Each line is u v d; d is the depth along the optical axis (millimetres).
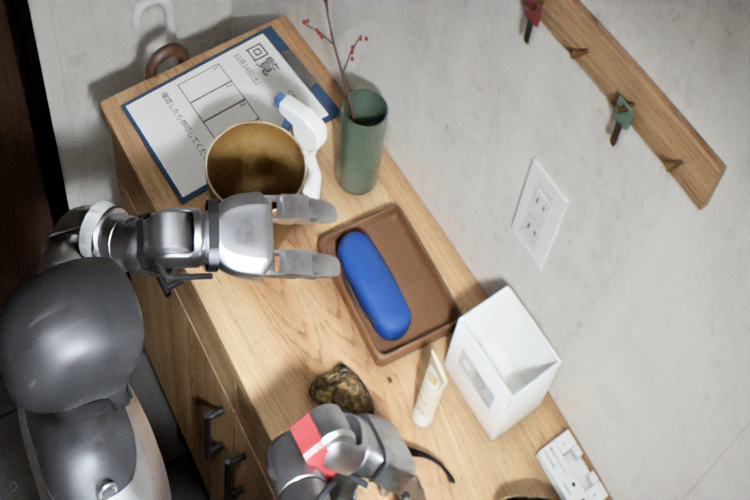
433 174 1212
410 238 1226
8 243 2151
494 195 1070
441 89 1116
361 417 945
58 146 1865
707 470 780
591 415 983
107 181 1994
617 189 821
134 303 751
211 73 1485
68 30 1668
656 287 799
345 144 1243
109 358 734
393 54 1211
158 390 2173
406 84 1204
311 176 1232
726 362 716
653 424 860
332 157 1344
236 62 1486
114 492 848
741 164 633
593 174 855
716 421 750
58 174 1910
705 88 651
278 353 1196
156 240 985
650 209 776
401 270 1209
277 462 907
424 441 1082
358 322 1169
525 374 1070
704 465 783
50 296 741
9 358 748
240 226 974
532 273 1035
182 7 1728
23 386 742
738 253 665
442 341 1145
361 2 1249
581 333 962
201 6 1744
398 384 1130
